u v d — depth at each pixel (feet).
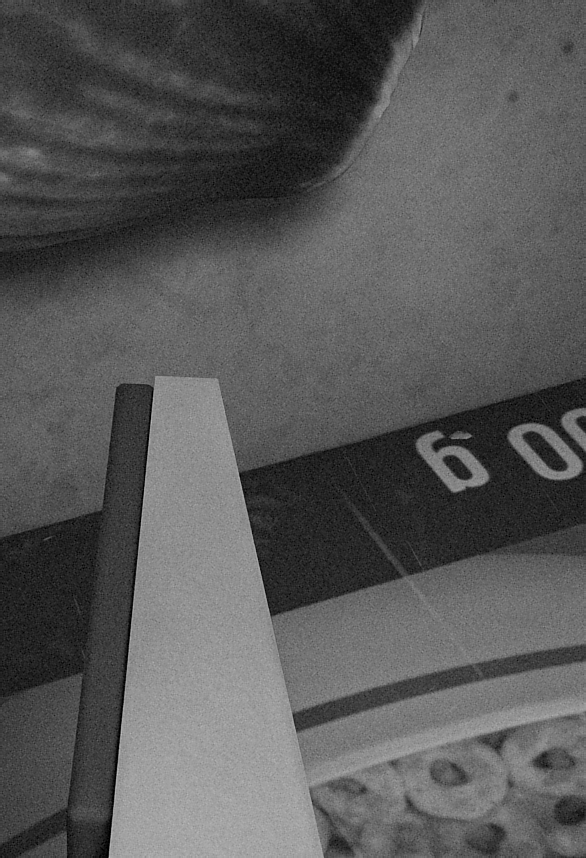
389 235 0.908
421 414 0.970
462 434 0.960
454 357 0.960
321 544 0.904
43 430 0.888
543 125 0.910
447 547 0.904
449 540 0.908
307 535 0.908
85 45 0.570
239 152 0.648
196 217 0.863
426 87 0.875
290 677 0.845
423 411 0.969
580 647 0.861
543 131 0.912
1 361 0.861
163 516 0.374
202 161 0.638
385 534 0.910
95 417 0.895
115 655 0.349
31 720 0.825
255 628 0.352
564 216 0.942
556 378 0.993
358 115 0.677
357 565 0.895
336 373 0.936
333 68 0.655
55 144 0.590
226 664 0.345
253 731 0.333
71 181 0.609
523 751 0.818
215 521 0.373
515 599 0.881
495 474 0.941
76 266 0.851
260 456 0.944
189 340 0.894
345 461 0.947
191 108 0.609
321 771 0.808
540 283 0.957
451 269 0.932
